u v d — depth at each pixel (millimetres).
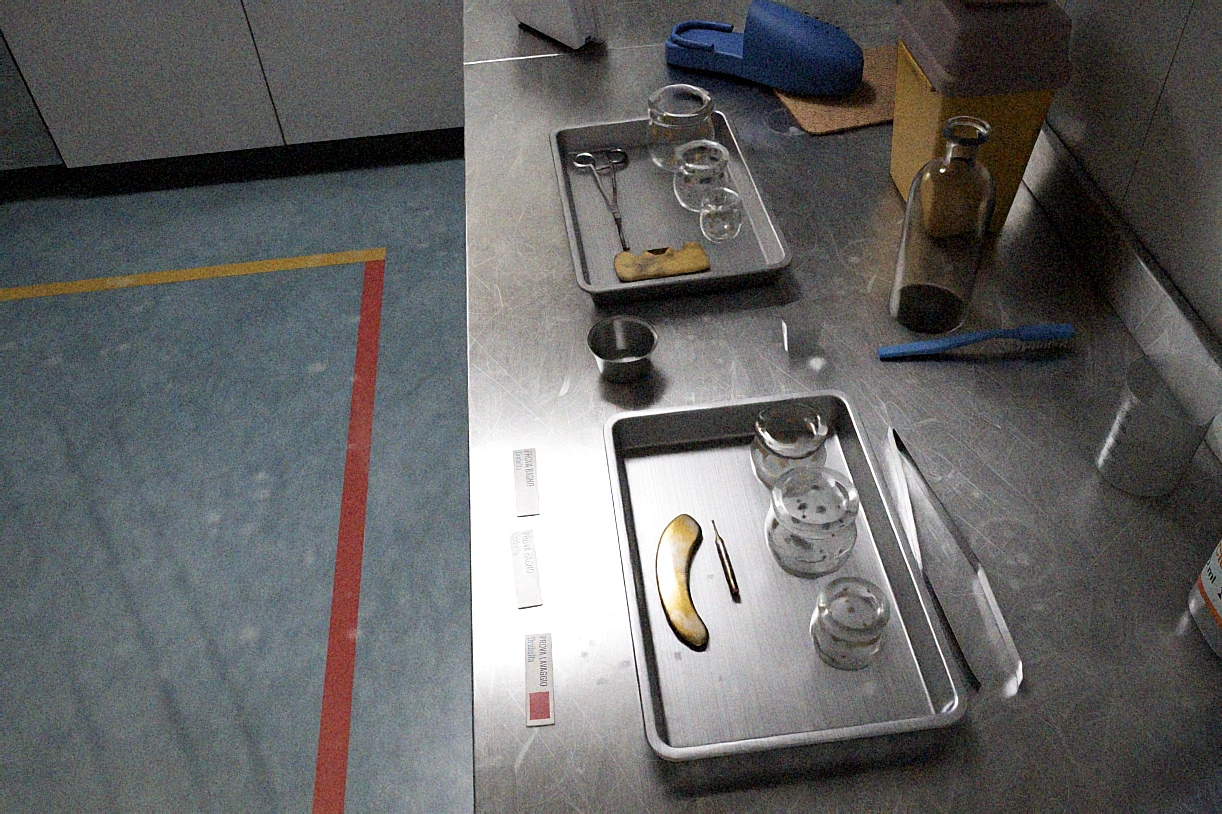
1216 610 724
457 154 2941
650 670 722
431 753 1669
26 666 1819
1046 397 923
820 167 1200
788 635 764
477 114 1323
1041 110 981
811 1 1507
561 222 1148
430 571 1923
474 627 784
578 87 1360
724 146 1225
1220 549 716
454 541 1970
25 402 2302
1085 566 795
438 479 2082
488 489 880
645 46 1434
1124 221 992
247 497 2073
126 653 1828
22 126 2707
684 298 1045
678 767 698
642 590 795
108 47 2561
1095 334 978
